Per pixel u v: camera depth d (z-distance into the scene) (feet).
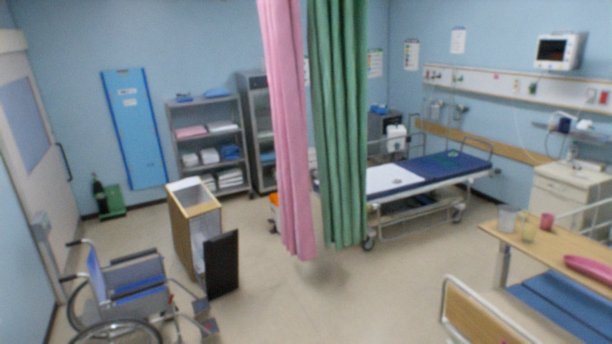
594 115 10.872
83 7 13.623
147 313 8.111
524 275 10.793
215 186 16.764
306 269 11.730
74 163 15.124
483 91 13.814
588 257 6.991
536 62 10.967
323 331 9.369
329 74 8.664
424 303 10.022
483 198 15.188
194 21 15.116
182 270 12.162
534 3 11.787
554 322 7.100
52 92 14.087
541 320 7.114
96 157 15.355
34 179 10.694
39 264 10.279
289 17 7.830
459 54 14.839
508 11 12.617
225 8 15.397
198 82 15.914
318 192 12.503
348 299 10.358
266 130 16.951
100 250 13.672
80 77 14.264
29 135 11.319
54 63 13.827
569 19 10.970
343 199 9.959
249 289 11.046
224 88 16.403
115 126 15.146
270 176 17.872
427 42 16.304
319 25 8.217
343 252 12.434
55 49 13.707
